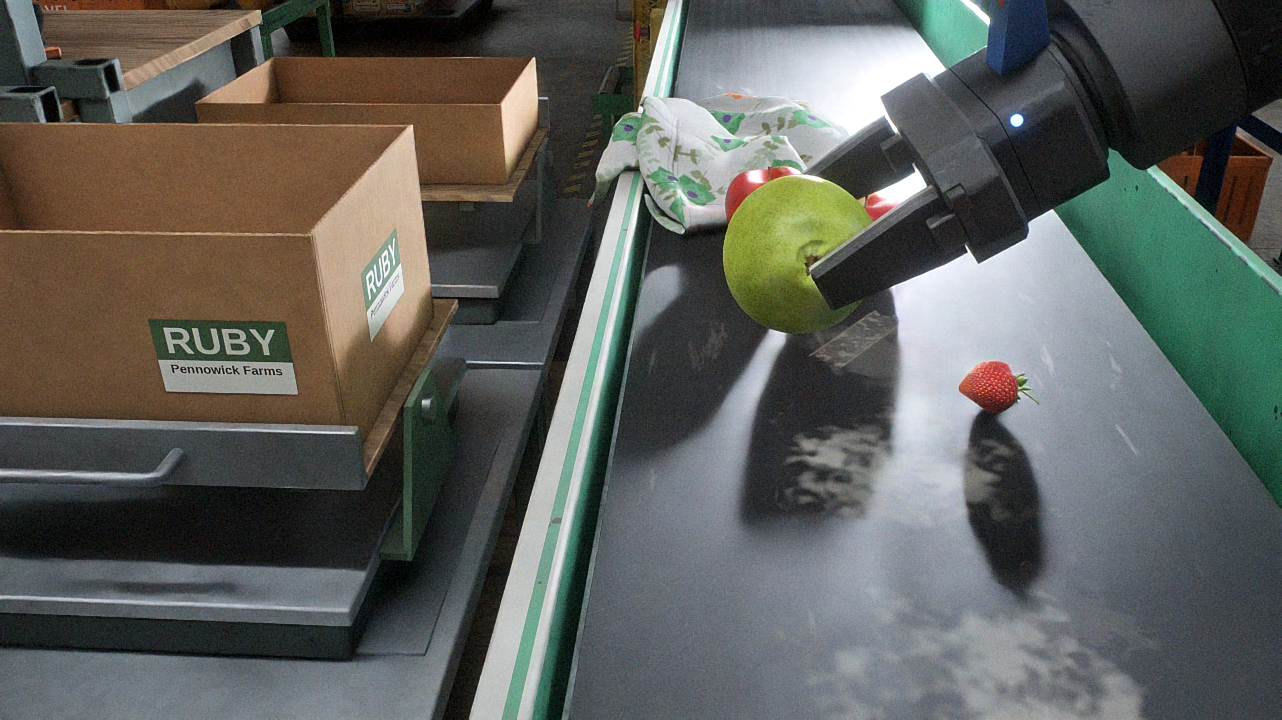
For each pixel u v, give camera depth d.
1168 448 0.697
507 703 0.464
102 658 0.917
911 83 0.500
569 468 0.624
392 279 0.964
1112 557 0.600
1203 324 0.775
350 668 0.902
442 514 1.086
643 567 0.598
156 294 0.799
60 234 0.782
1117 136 0.447
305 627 0.894
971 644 0.541
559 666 0.563
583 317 0.801
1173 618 0.556
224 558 0.931
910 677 0.522
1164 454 0.690
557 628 0.552
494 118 1.437
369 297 0.901
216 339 0.813
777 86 1.547
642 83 2.829
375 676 0.894
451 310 1.124
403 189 0.993
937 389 0.769
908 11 2.037
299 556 0.932
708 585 0.584
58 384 0.844
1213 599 0.568
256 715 0.858
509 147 1.488
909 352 0.819
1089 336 0.838
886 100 0.501
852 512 0.641
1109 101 0.435
